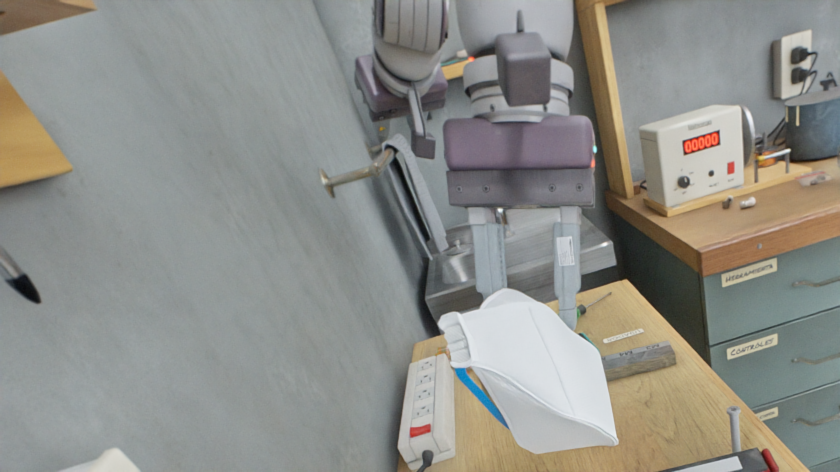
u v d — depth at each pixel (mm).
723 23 1206
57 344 233
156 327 299
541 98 272
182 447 289
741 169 1027
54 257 246
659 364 673
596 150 1297
